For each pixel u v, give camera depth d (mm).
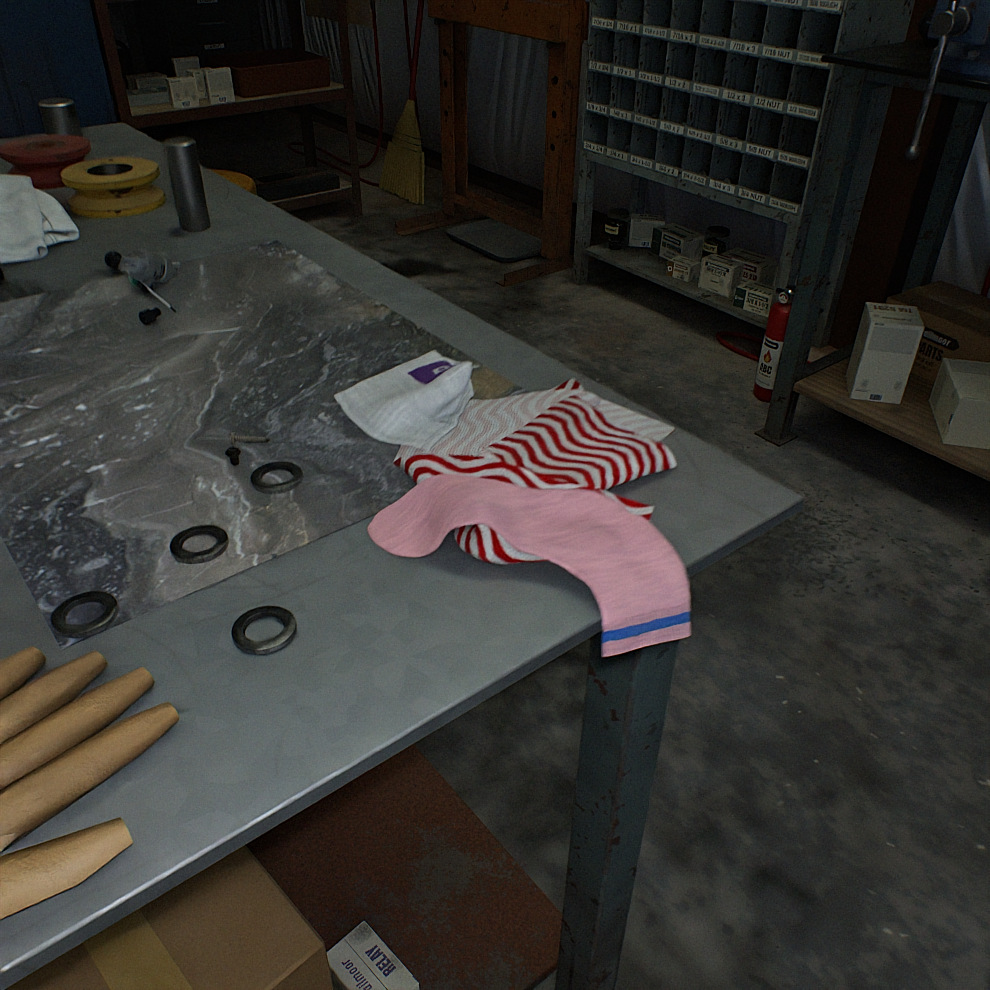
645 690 673
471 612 488
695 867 1293
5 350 739
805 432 2302
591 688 705
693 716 1524
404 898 1040
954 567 1861
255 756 407
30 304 817
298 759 406
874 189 2431
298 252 939
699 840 1329
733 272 2637
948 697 1566
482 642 469
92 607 486
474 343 764
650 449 598
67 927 341
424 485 561
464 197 3459
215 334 770
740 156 2539
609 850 785
